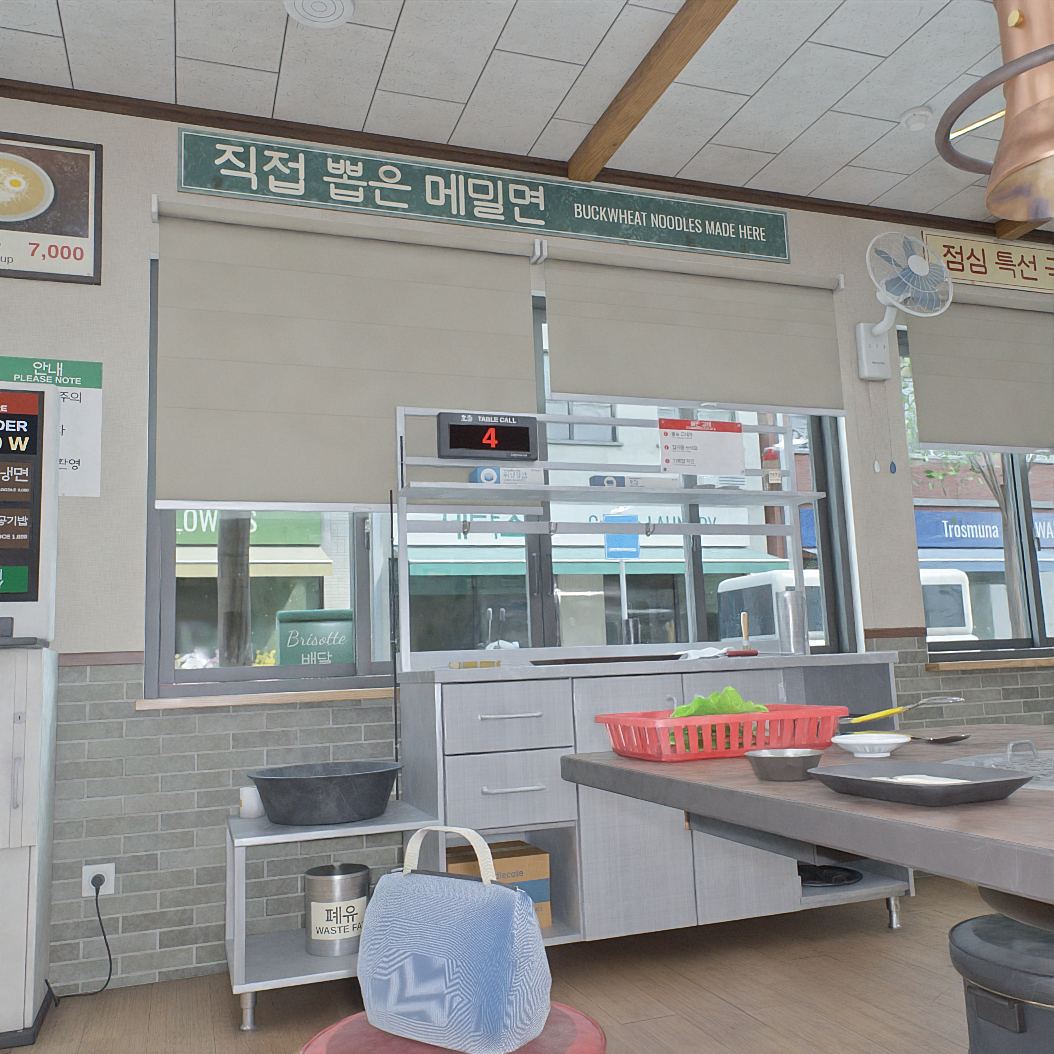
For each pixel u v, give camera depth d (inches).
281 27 111.46
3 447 104.26
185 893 113.30
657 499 132.94
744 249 152.76
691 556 145.13
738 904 111.49
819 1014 92.23
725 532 138.63
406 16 110.43
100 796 111.85
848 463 153.88
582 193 144.46
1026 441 165.03
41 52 114.19
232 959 101.66
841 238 160.07
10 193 117.83
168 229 122.65
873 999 95.72
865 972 103.96
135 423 119.08
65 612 113.44
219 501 119.13
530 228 140.71
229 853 110.75
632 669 110.76
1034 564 166.92
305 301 127.10
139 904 111.56
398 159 135.40
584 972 107.73
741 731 50.98
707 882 110.62
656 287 145.32
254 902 115.62
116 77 119.39
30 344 116.44
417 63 118.97
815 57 121.11
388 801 117.89
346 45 115.03
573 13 111.11
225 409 121.53
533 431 128.85
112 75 118.97
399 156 135.95
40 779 97.72
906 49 120.34
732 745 48.78
